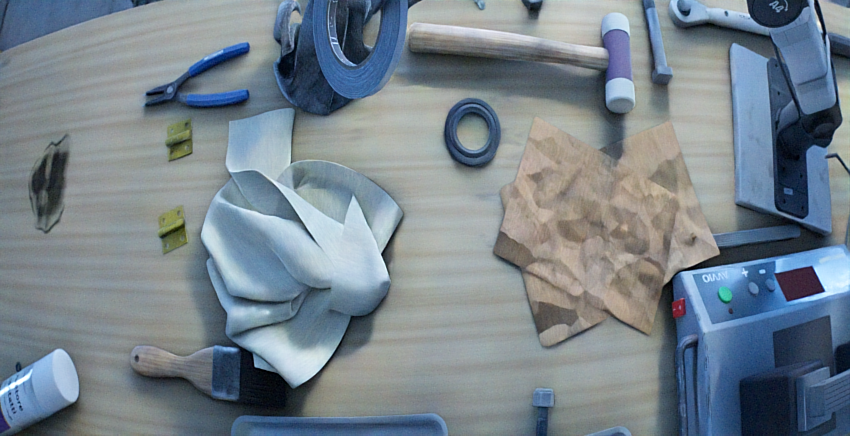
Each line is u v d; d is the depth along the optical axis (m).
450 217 0.624
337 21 0.621
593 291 0.600
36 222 0.618
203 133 0.648
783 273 0.554
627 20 0.654
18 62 0.685
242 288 0.574
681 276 0.570
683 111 0.660
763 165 0.624
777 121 0.623
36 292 0.593
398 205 0.627
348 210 0.603
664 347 0.586
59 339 0.579
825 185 0.618
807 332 0.506
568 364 0.583
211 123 0.652
